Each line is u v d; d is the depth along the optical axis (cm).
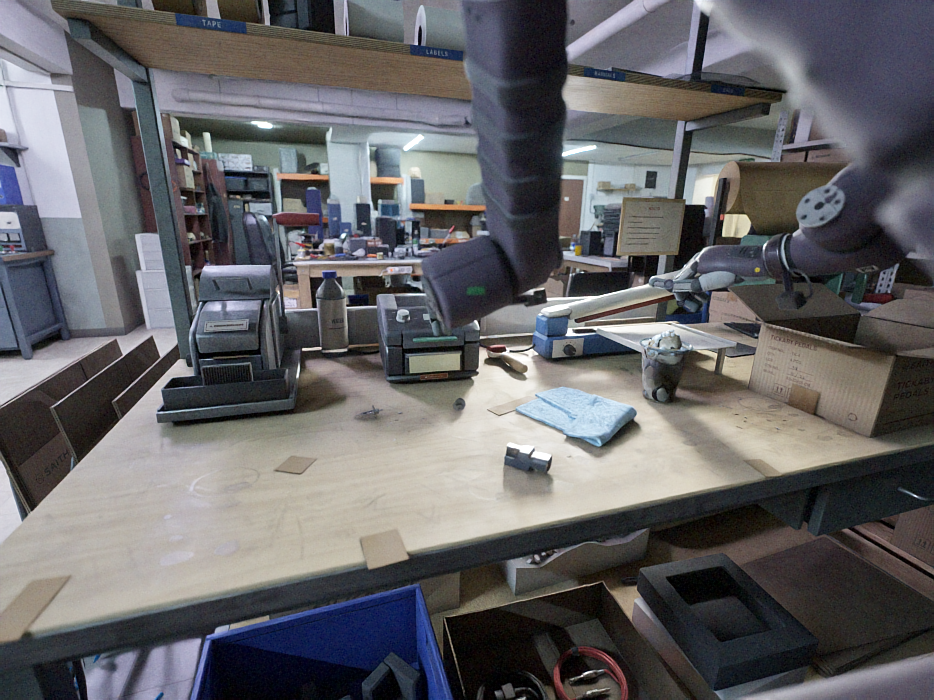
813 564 125.3
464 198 901.5
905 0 7.8
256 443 69.0
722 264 64.7
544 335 110.0
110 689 118.5
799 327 94.0
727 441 72.2
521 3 24.9
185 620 41.3
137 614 39.9
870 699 21.7
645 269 427.9
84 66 411.6
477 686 94.6
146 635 40.6
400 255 389.2
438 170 870.9
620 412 76.5
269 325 87.6
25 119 385.4
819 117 11.0
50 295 425.2
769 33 10.7
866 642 102.2
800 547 132.3
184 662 125.9
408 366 92.4
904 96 8.4
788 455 68.2
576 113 552.9
